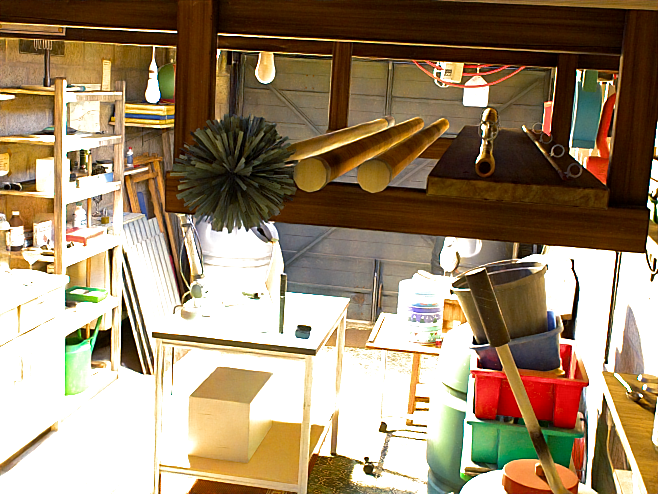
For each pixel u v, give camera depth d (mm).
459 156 1001
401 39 836
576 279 4167
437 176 777
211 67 855
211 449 3798
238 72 6789
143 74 6458
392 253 6843
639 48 781
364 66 6646
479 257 6041
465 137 1370
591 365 3403
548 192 762
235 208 790
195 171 735
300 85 6755
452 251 4849
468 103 3945
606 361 2994
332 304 4216
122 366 5606
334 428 4429
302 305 4165
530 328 2831
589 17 803
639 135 793
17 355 4004
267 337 3627
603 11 800
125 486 3984
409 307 4183
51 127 4723
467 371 3601
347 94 1682
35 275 4353
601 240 795
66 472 4113
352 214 831
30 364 4089
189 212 859
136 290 5380
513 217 805
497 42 821
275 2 851
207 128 783
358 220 831
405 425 4896
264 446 3960
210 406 3766
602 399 3055
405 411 5104
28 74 4862
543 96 6431
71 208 5517
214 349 3599
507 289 2776
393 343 4192
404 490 4116
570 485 1401
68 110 5362
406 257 6829
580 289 3972
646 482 1113
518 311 2806
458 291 2865
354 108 6711
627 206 790
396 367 5880
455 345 3675
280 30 855
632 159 798
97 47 5676
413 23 831
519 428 2798
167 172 856
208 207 743
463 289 2845
